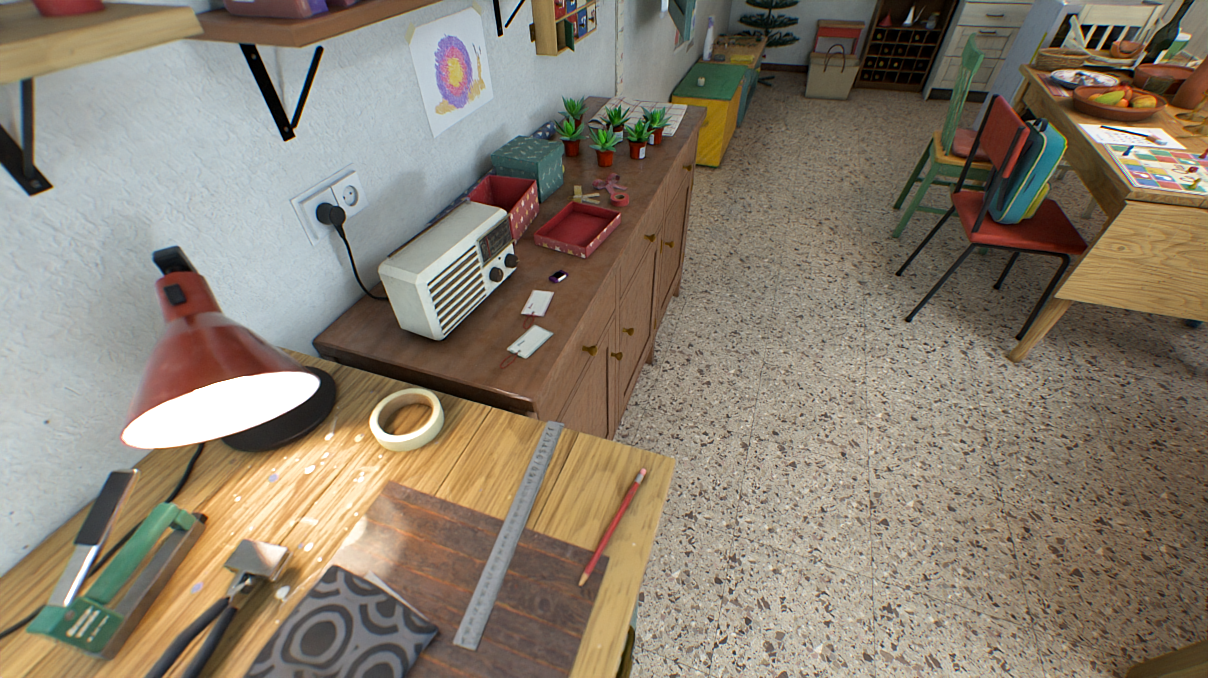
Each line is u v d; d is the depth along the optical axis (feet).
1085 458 5.579
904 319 7.348
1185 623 4.363
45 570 1.938
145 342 2.243
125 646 1.738
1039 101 7.570
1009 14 12.276
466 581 1.864
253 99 2.449
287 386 2.047
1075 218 9.280
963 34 12.810
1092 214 9.368
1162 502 5.180
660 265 5.711
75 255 1.945
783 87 15.198
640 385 6.530
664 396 6.383
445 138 3.901
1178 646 4.239
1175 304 5.384
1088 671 4.123
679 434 5.948
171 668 1.686
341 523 2.049
